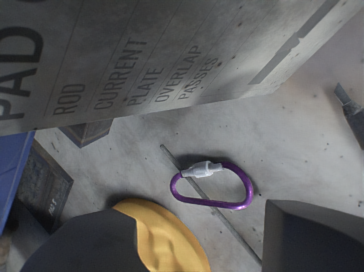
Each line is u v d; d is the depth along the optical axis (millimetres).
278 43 140
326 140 200
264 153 229
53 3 60
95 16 69
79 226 85
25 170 439
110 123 310
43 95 81
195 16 89
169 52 97
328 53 181
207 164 252
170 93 121
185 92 128
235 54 124
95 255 61
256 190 245
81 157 367
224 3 91
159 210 310
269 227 111
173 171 290
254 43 126
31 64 70
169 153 279
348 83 181
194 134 259
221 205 256
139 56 90
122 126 306
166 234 300
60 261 60
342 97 177
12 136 114
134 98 109
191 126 258
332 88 187
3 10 56
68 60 75
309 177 216
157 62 98
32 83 75
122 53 84
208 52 111
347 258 69
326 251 76
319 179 213
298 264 87
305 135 207
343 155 198
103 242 68
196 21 91
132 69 93
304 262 84
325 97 191
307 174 216
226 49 117
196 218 296
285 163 222
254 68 149
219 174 260
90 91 91
